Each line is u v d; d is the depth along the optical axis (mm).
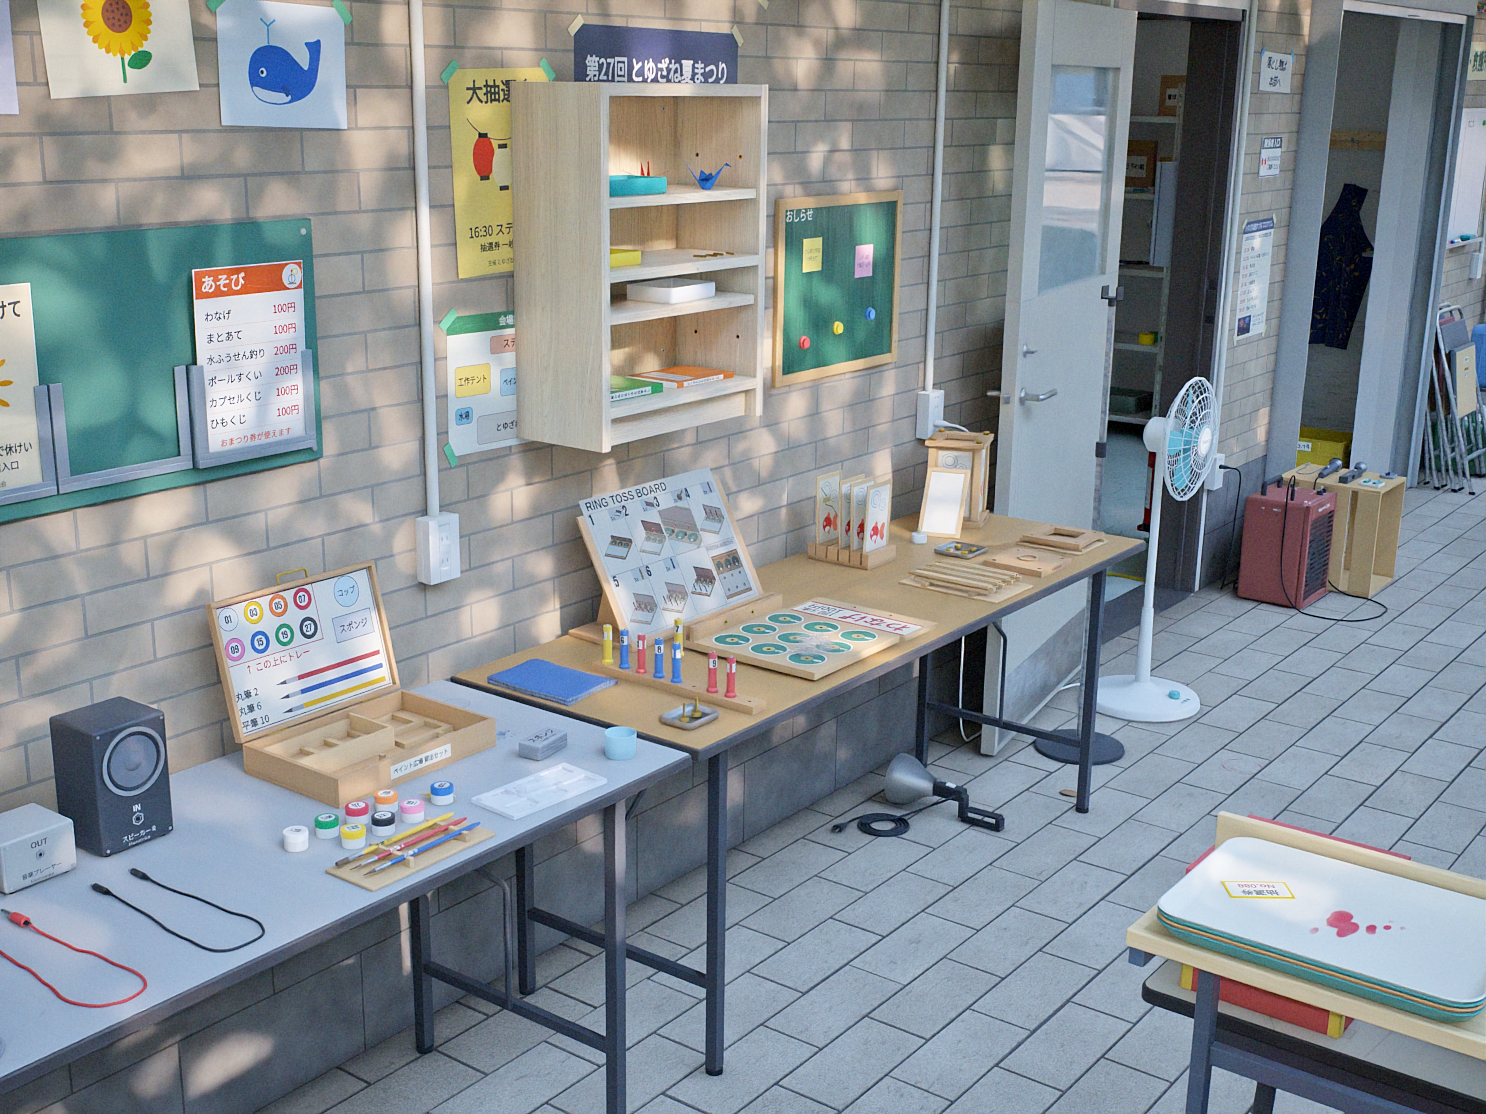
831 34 3943
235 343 2744
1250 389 6477
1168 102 8886
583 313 3175
